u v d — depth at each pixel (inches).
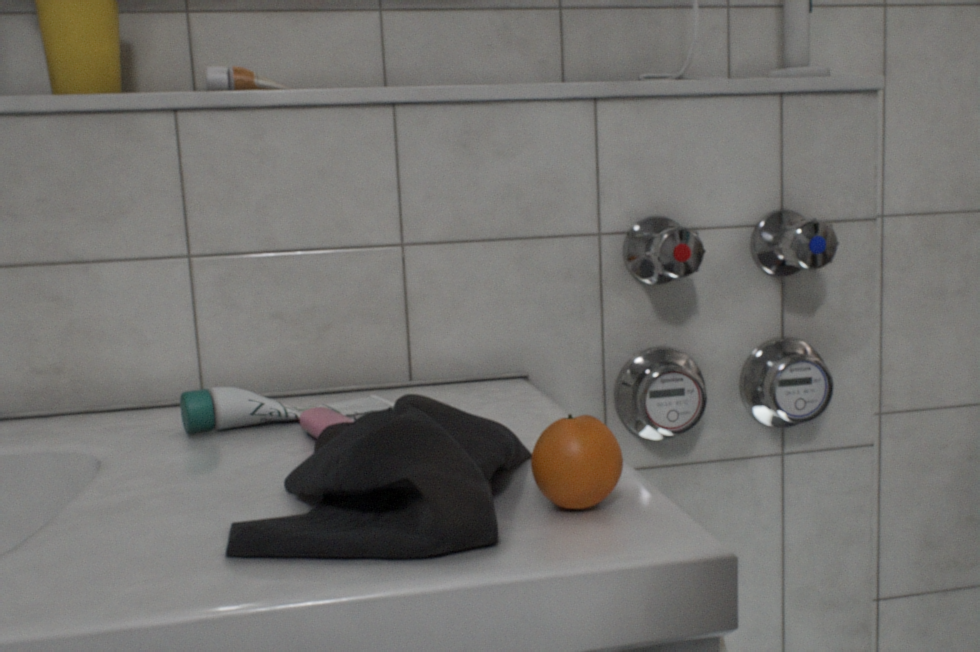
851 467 36.59
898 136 40.19
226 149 30.61
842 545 36.99
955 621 44.09
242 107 30.53
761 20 38.34
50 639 13.78
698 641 16.41
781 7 38.43
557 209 32.98
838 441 36.33
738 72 38.46
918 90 40.08
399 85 35.96
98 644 13.89
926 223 41.00
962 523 43.44
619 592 15.39
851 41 39.21
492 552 16.11
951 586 43.79
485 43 36.36
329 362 32.19
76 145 29.74
